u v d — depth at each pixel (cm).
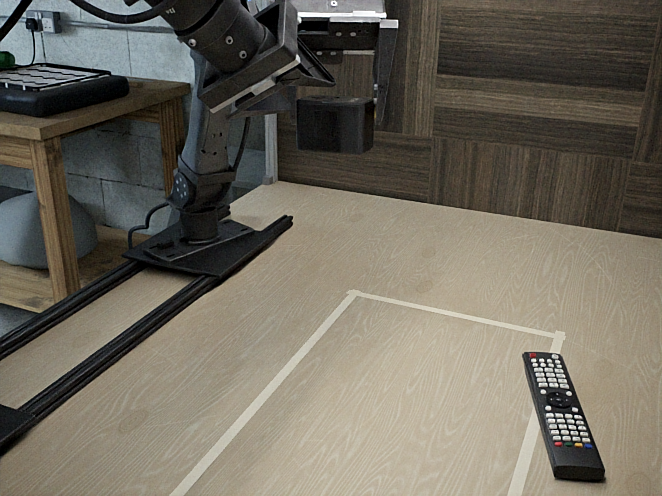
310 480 73.9
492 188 143.4
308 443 79.2
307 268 120.3
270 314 105.7
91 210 330.4
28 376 90.2
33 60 303.7
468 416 84.0
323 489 72.7
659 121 126.9
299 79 63.6
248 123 108.3
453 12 133.8
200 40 60.0
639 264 123.7
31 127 215.9
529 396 87.9
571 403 82.6
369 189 154.3
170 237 124.9
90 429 80.9
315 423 82.4
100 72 255.2
